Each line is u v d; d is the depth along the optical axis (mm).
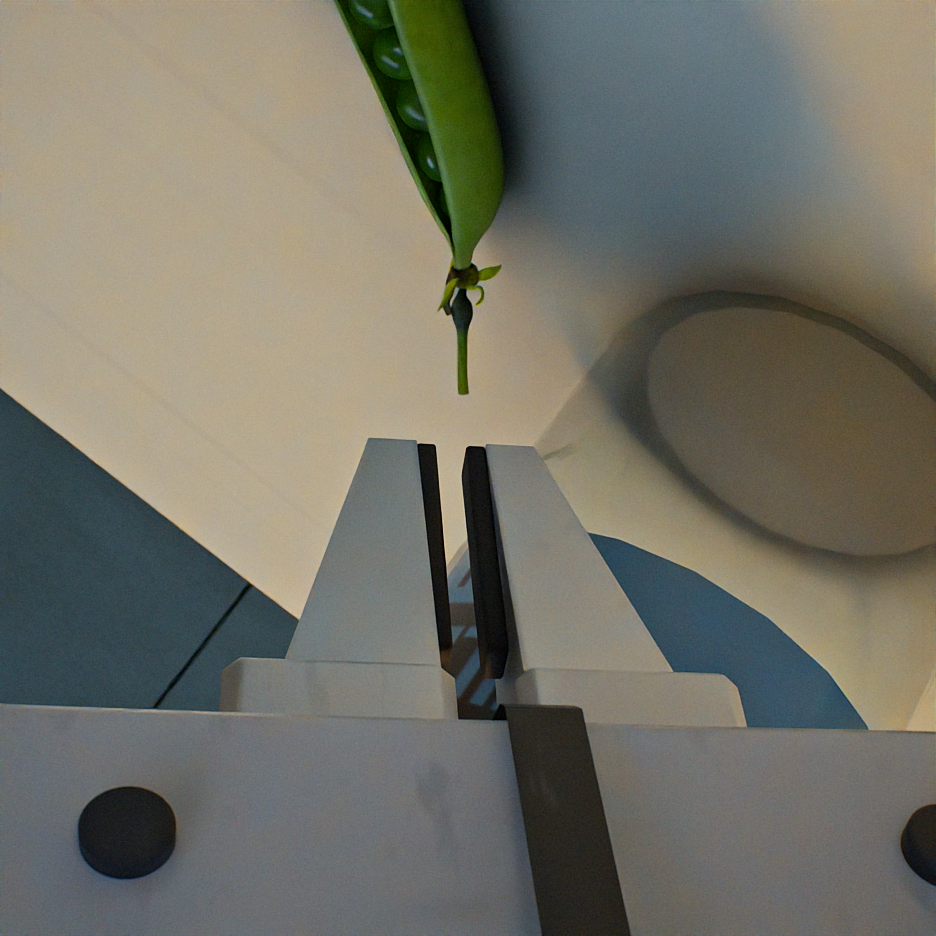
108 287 321
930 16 176
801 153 200
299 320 292
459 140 215
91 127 282
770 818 108
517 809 106
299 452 329
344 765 107
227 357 316
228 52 246
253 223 277
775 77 194
